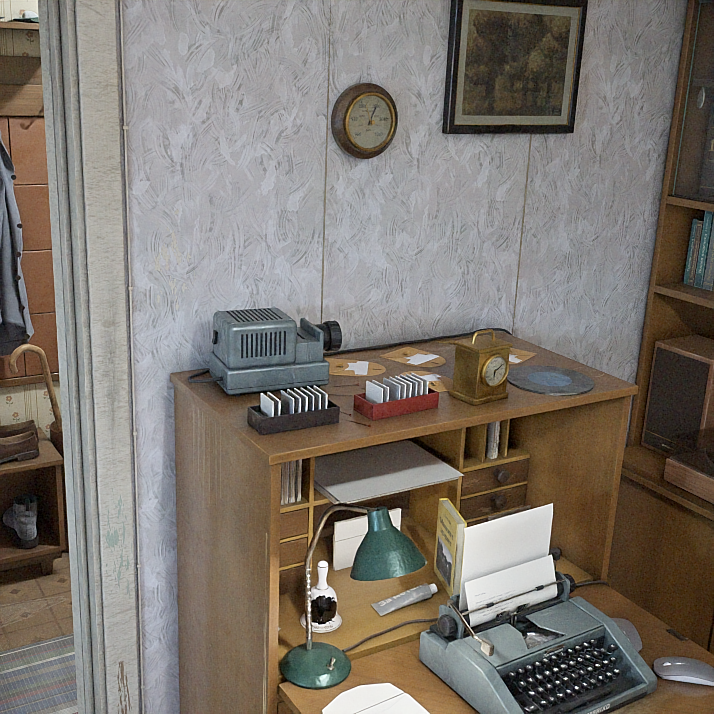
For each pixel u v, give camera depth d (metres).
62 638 3.038
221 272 1.872
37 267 3.373
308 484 1.890
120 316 1.778
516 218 2.217
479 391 1.754
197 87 1.744
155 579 1.991
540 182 2.223
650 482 2.436
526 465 2.185
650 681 1.650
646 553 2.517
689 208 2.468
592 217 2.339
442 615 1.678
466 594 1.682
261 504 1.571
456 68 1.994
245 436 1.575
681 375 2.461
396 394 1.693
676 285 2.486
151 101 1.708
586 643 1.678
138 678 2.039
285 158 1.874
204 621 1.889
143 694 2.050
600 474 1.993
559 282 2.344
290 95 1.842
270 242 1.909
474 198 2.139
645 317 2.522
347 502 1.895
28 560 3.331
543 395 1.827
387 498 2.237
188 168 1.778
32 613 3.171
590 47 2.187
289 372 1.765
